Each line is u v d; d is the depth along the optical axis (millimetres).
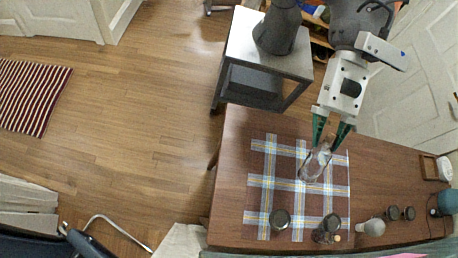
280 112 1352
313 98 1758
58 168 1130
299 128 657
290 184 579
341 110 320
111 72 1460
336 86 309
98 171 1191
